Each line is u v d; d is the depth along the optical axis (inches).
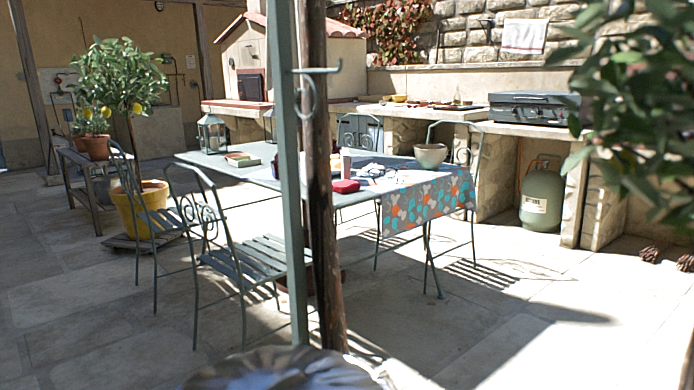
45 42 239.33
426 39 228.32
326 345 50.10
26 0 230.58
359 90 192.05
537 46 175.71
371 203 163.64
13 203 177.71
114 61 113.60
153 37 274.60
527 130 118.52
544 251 117.32
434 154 81.81
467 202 85.84
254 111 163.14
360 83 191.63
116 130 269.47
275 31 40.60
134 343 82.23
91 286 105.15
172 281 106.75
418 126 165.63
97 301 98.05
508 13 193.11
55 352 80.23
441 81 164.82
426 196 77.54
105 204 143.54
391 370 73.07
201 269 112.48
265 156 102.65
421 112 142.78
